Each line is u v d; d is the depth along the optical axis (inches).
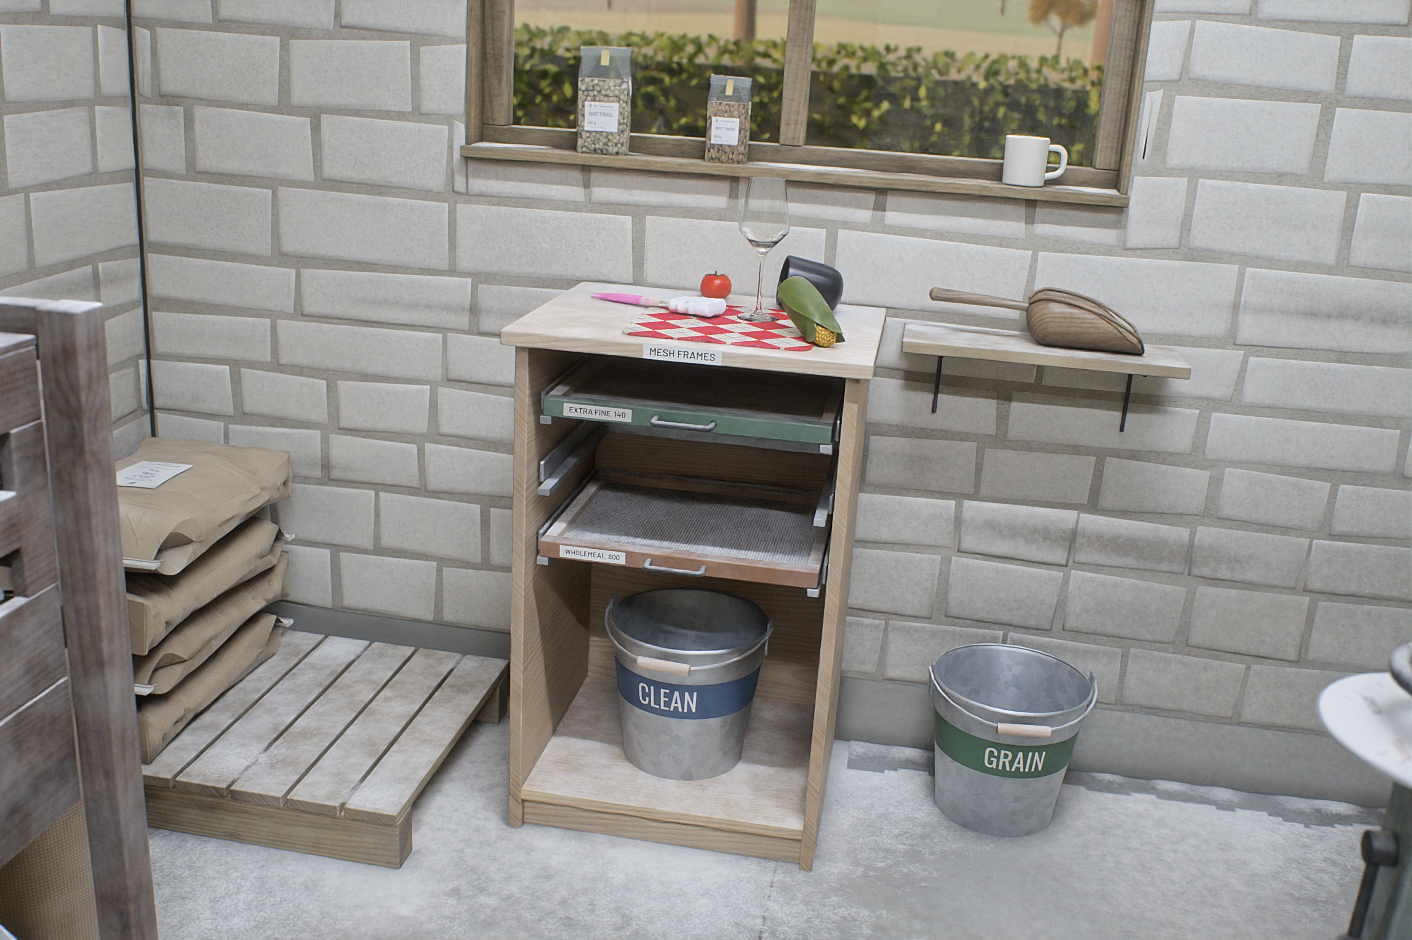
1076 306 86.76
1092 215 90.63
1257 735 99.25
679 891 84.86
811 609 101.66
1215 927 84.11
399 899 82.18
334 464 105.92
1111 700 100.64
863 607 101.81
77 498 55.07
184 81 98.68
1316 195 87.75
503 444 103.10
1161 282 91.14
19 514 53.37
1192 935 83.19
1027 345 89.20
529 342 79.40
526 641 87.14
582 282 97.10
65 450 54.49
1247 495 94.35
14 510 52.99
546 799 89.53
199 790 85.49
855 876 87.57
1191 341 92.03
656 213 95.80
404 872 84.92
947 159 93.38
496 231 98.11
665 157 95.50
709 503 96.09
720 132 92.63
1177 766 101.07
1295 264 89.34
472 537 105.81
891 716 103.89
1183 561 96.58
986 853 91.01
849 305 94.34
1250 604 96.62
